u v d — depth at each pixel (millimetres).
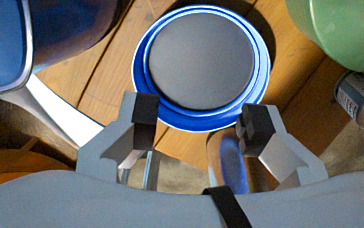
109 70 342
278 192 65
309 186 67
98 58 337
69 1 203
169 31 330
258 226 51
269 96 372
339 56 265
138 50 315
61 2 192
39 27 163
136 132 89
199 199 59
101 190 51
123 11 322
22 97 881
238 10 333
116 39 331
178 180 1348
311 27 261
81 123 924
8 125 1190
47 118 914
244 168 285
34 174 52
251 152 103
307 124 392
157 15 327
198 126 350
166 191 1375
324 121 393
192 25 330
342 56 265
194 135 381
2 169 1083
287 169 92
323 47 263
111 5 279
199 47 337
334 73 370
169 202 55
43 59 185
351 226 58
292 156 90
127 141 86
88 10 234
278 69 361
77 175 53
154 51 337
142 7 322
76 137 944
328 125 397
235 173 278
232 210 54
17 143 1228
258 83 346
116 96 354
